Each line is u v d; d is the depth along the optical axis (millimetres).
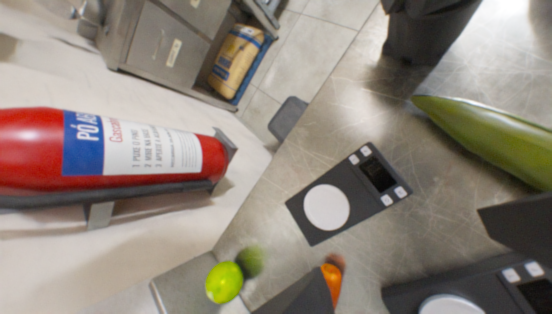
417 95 137
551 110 103
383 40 163
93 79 581
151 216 306
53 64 506
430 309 121
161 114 673
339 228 167
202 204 408
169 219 323
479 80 125
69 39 749
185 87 1039
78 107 419
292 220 210
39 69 444
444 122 121
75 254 199
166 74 902
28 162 154
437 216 137
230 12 1313
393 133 157
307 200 180
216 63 1399
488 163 121
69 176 181
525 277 99
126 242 246
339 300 176
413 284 138
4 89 322
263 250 232
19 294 147
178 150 297
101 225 237
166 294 202
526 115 110
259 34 1209
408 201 149
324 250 188
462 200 128
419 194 144
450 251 131
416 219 145
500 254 115
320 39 1103
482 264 117
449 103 118
